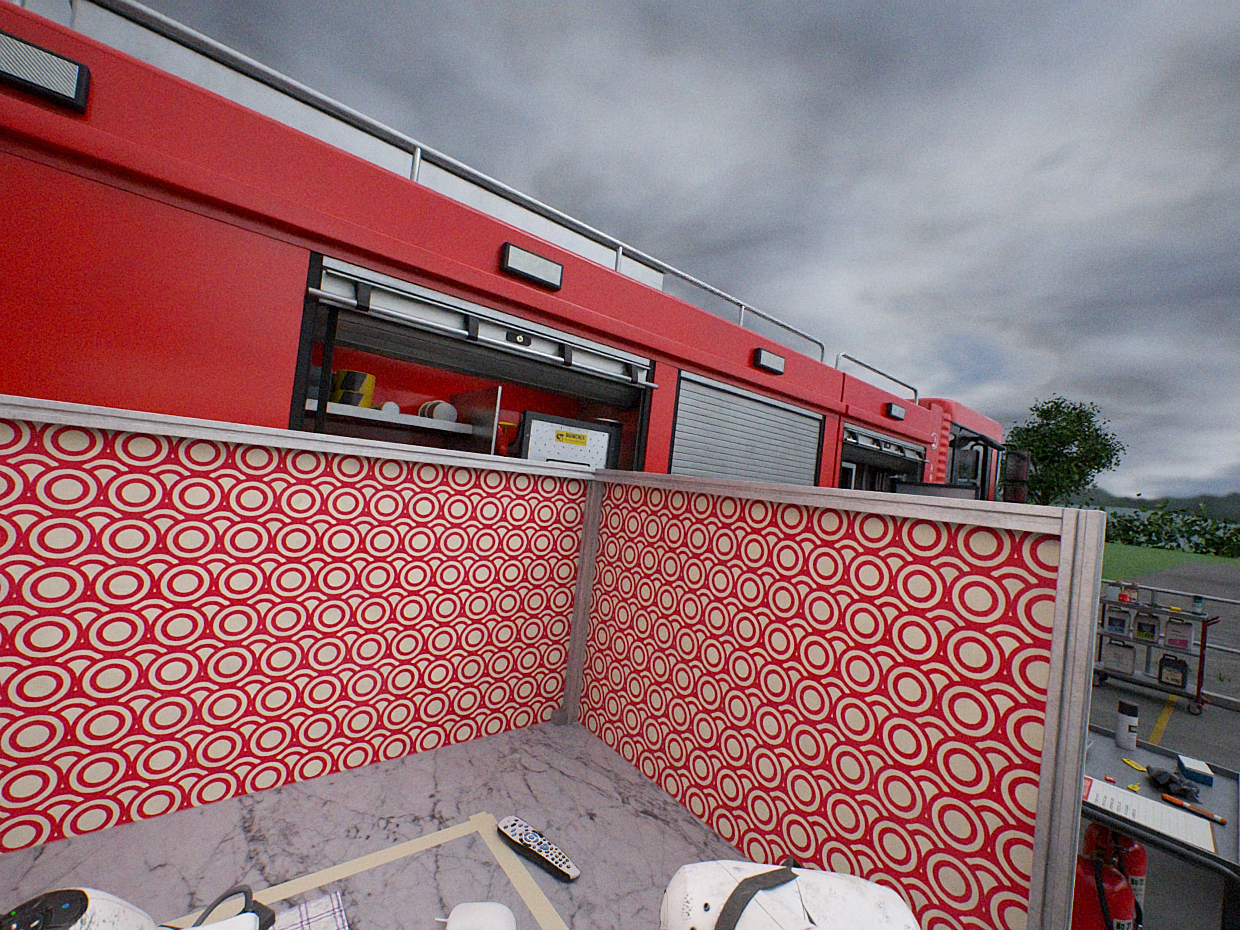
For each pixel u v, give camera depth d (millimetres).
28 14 1101
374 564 1270
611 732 1501
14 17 1089
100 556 967
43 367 1140
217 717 1090
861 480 4634
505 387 2511
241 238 1349
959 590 845
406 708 1336
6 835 910
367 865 974
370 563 1264
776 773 1071
